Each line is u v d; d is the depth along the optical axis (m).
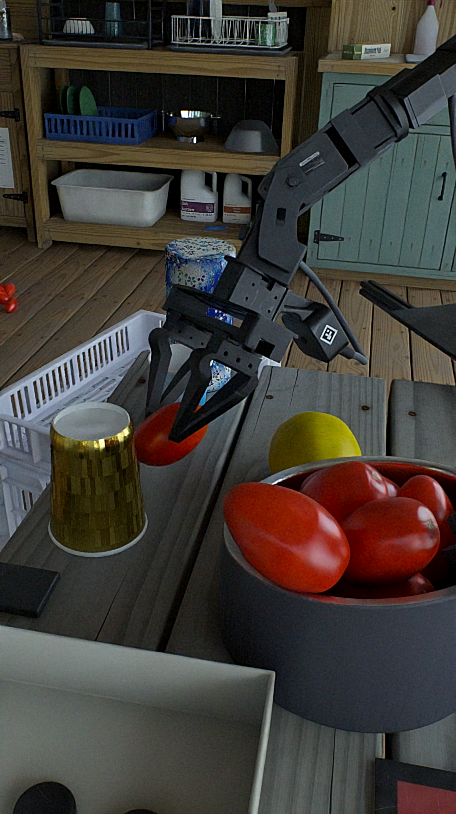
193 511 0.594
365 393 0.781
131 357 1.832
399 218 3.074
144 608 0.499
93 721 0.417
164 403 0.610
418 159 2.948
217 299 0.544
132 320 1.824
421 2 3.175
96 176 3.748
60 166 3.853
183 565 0.539
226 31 3.544
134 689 0.424
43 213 3.503
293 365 2.538
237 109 3.708
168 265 0.718
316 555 0.369
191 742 0.407
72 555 0.543
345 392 0.781
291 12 3.450
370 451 0.681
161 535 0.566
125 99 3.792
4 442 1.436
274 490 0.385
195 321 0.585
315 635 0.391
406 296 3.168
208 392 0.770
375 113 0.564
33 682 0.437
